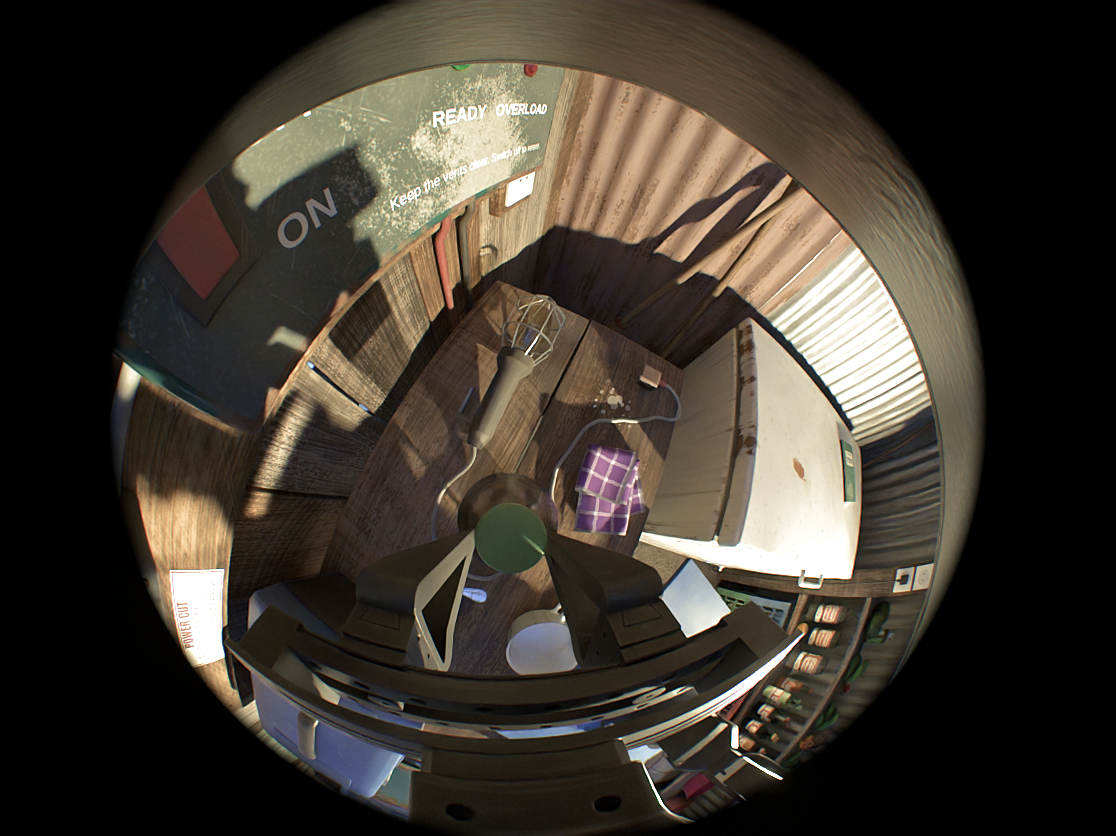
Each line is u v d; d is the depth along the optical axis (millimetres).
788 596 724
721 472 406
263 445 137
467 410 352
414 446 321
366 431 322
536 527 91
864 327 297
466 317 406
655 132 288
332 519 285
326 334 164
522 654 234
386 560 61
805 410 427
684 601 277
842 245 217
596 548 91
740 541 286
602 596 57
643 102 224
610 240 619
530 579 287
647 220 513
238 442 94
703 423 543
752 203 312
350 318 205
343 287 82
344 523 261
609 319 886
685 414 650
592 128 333
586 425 370
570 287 847
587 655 60
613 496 336
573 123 308
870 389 389
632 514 338
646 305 619
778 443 366
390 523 279
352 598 195
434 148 71
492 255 431
